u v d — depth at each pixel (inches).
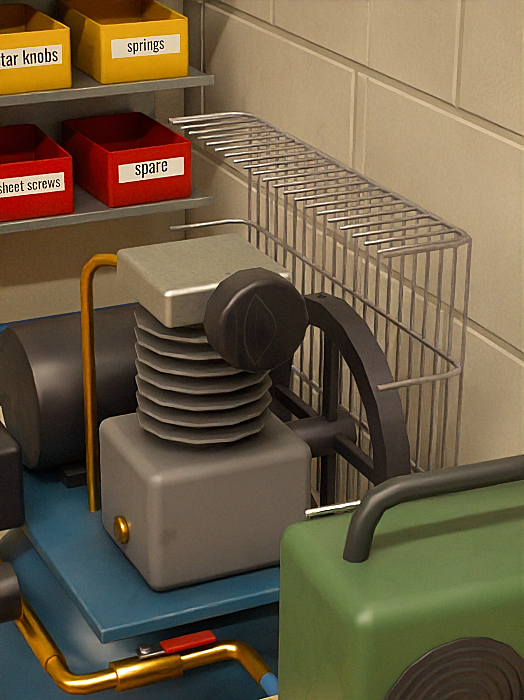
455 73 62.71
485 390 64.34
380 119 68.45
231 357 53.27
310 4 72.48
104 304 89.76
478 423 65.22
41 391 63.36
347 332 58.63
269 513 58.98
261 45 77.67
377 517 43.15
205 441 57.37
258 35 77.79
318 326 60.58
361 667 41.80
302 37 73.70
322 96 72.85
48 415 63.51
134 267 56.84
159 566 57.82
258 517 58.83
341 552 43.94
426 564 43.41
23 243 86.43
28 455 65.62
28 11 79.09
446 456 67.96
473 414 65.46
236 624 61.44
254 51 78.47
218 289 53.38
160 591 58.60
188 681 60.39
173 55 76.98
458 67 62.52
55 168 76.45
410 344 60.31
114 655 60.30
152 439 59.07
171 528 57.39
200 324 56.55
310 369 68.38
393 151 67.89
